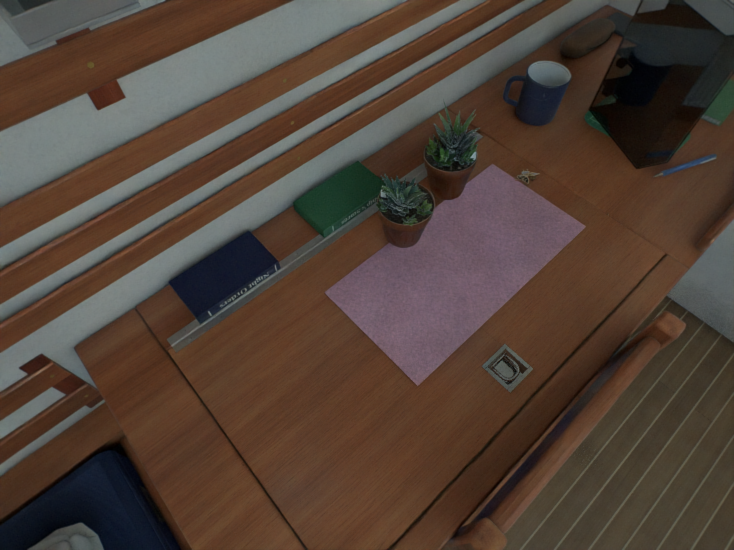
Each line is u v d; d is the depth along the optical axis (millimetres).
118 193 569
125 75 479
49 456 763
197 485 572
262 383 642
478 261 744
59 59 428
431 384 639
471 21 815
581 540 1184
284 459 588
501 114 940
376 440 599
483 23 844
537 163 865
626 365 580
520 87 987
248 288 715
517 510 493
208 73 548
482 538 462
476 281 724
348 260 751
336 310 702
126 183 568
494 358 658
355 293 714
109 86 478
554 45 1068
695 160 853
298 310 703
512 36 942
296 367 654
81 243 561
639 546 1176
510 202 810
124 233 614
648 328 604
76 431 785
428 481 573
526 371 647
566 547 1176
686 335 1487
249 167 691
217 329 687
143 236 639
